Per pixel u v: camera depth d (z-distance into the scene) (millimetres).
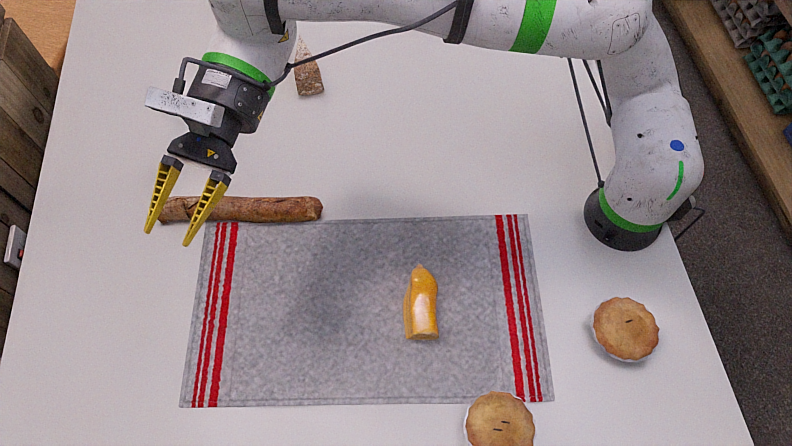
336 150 1226
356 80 1320
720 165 2132
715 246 1973
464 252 1108
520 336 1029
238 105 718
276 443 946
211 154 724
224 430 955
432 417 966
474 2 627
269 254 1105
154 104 662
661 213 993
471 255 1105
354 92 1303
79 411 969
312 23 1406
